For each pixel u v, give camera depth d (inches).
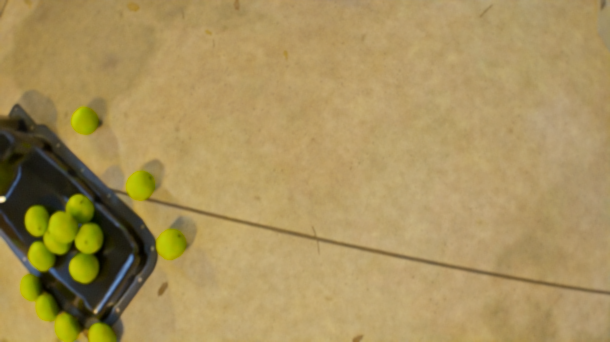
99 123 49.50
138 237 47.10
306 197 46.72
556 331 42.91
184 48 49.83
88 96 50.05
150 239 47.28
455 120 46.60
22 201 45.33
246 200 47.13
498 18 47.68
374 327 44.56
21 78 51.28
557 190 44.84
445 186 45.83
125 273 44.81
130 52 50.33
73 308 46.94
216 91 48.88
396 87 47.50
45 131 49.90
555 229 44.35
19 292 47.74
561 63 46.51
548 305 43.38
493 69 46.99
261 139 47.83
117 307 46.61
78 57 50.86
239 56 49.20
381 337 44.38
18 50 51.92
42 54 51.43
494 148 45.93
